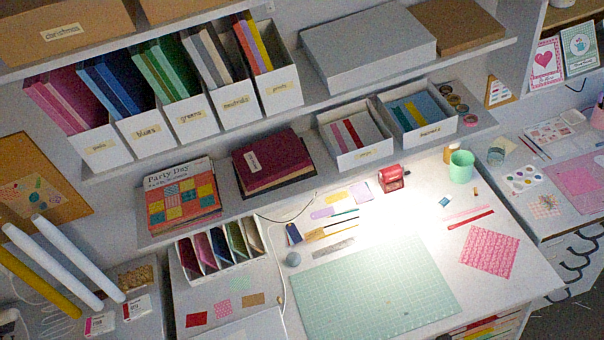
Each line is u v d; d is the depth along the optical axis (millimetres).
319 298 1474
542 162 1701
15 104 1155
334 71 1094
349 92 1122
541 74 1405
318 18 1232
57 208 1409
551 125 1806
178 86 998
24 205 1364
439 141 1371
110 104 978
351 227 1625
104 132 1013
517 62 1366
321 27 1224
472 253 1491
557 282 1386
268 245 1639
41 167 1290
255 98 1067
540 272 1414
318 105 1121
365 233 1603
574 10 1271
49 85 911
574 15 1257
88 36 861
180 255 1549
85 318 1572
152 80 971
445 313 1378
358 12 1255
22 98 1149
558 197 1595
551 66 1402
